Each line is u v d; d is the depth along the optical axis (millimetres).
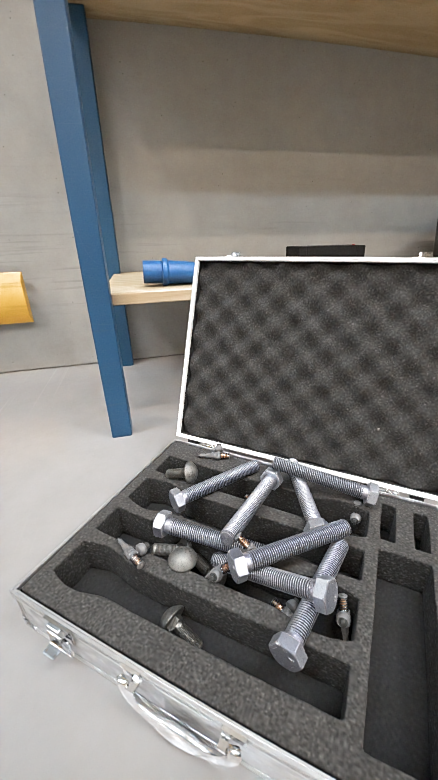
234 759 218
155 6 733
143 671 261
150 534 420
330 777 204
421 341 431
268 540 418
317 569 326
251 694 246
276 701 242
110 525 419
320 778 204
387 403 446
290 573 307
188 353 560
